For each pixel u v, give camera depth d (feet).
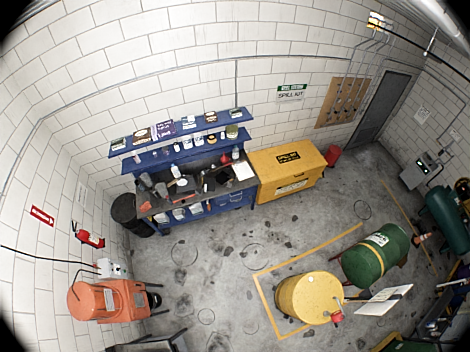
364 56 5.915
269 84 6.492
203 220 9.859
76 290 3.099
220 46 4.721
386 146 13.459
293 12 4.232
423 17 2.596
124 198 7.732
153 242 9.004
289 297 5.308
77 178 5.703
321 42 5.374
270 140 9.331
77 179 5.691
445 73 6.098
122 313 4.014
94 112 4.748
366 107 9.582
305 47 5.454
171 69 4.811
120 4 2.672
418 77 7.911
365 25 4.871
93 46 3.200
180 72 5.004
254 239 9.290
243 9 3.892
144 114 5.708
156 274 8.031
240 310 7.221
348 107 8.973
